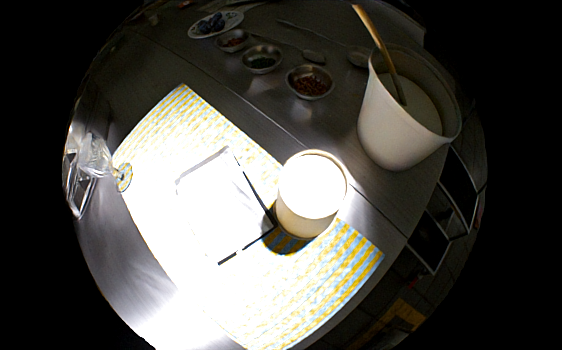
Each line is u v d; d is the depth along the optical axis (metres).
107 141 0.490
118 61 0.694
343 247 0.354
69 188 0.292
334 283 0.331
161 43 0.653
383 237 0.356
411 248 0.795
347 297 0.318
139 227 0.387
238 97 0.489
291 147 0.433
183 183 0.406
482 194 1.018
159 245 0.373
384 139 0.326
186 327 0.306
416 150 0.287
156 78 0.557
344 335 0.874
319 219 0.239
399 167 0.370
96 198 0.424
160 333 0.288
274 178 0.408
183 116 0.478
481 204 0.984
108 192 0.428
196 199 0.390
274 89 0.490
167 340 0.280
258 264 0.354
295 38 0.566
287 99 0.476
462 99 1.447
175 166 0.432
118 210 0.408
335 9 0.660
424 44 0.751
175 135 0.460
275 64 0.465
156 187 0.418
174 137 0.459
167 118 0.482
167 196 0.409
